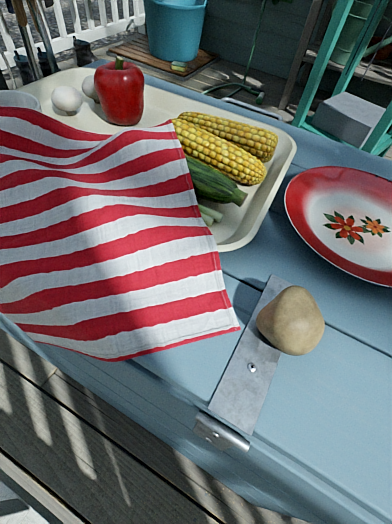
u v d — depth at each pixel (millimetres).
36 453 622
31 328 406
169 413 345
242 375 256
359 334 296
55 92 460
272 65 2097
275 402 247
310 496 266
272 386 255
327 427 239
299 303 246
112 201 334
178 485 613
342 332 300
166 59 1975
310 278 334
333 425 241
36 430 647
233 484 511
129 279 305
